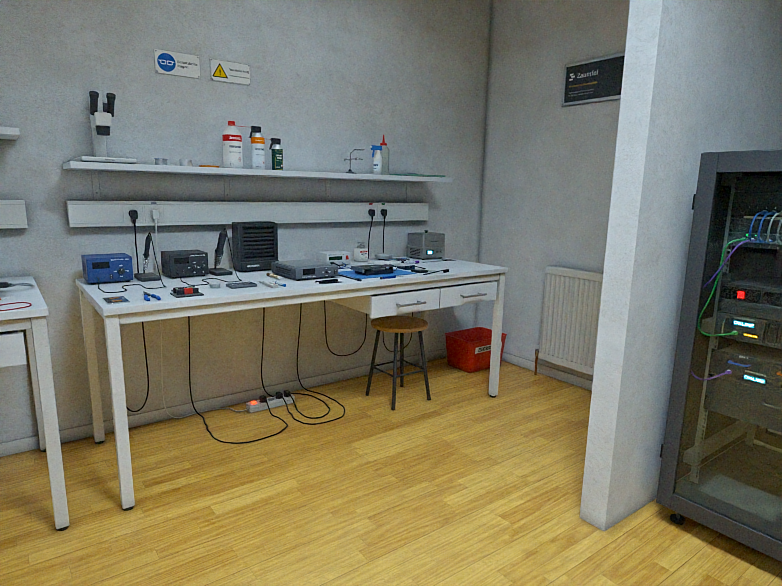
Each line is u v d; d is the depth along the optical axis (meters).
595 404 1.843
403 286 2.538
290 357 3.076
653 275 1.768
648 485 2.019
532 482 2.178
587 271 3.072
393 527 1.868
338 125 3.007
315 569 1.653
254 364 2.948
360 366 3.391
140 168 2.187
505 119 3.541
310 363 3.164
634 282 1.703
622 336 1.736
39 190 2.225
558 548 1.773
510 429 2.667
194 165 2.579
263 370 2.987
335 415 2.792
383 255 3.136
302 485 2.123
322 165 2.990
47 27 2.149
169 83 2.451
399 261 2.952
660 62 1.577
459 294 2.762
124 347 2.529
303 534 1.820
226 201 2.698
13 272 2.219
